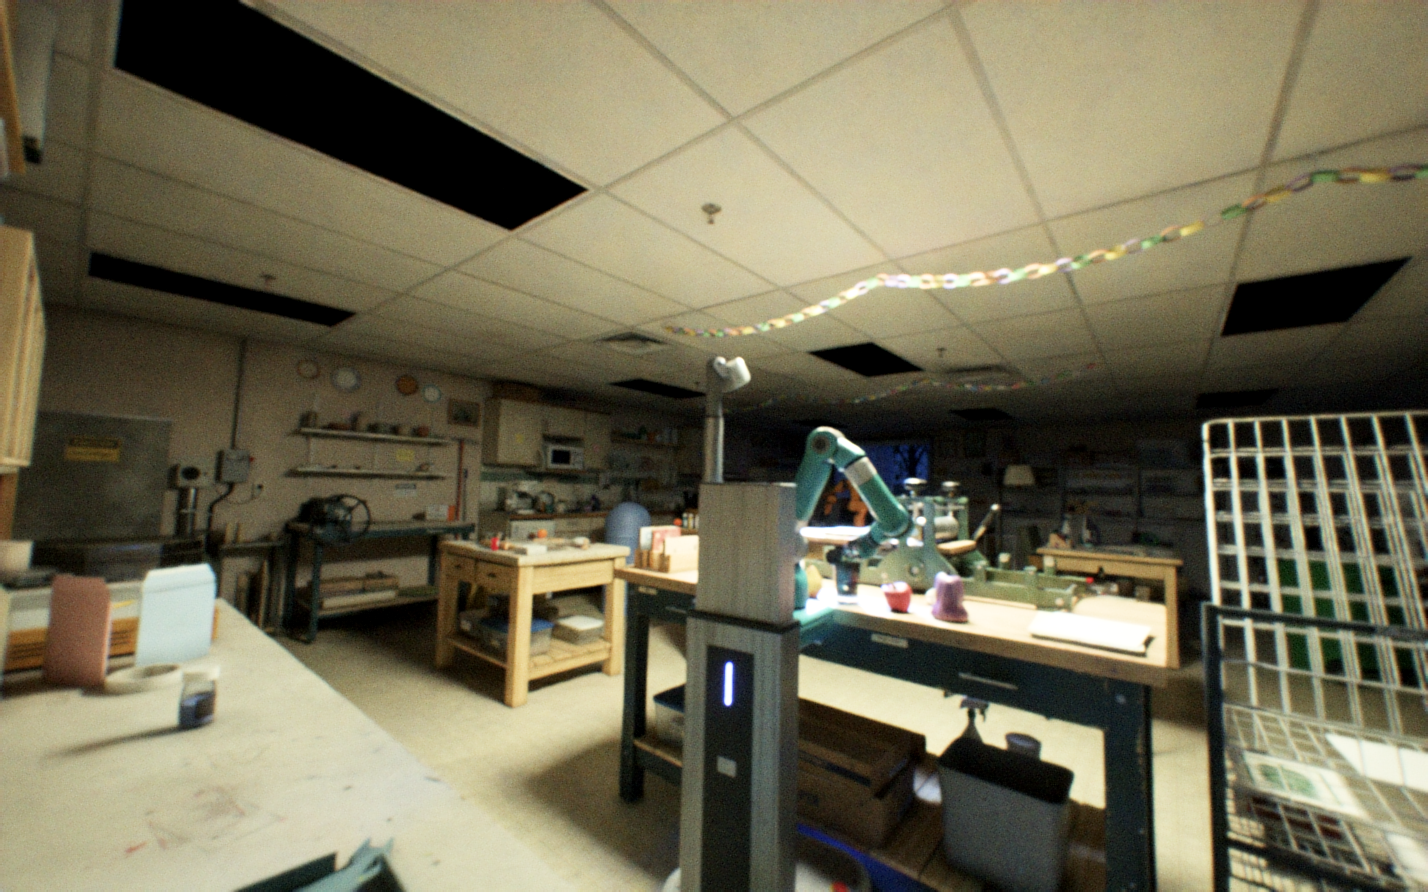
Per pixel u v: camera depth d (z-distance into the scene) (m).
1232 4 1.177
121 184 2.040
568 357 4.642
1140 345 3.811
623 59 1.375
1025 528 6.400
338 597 4.196
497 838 0.533
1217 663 1.102
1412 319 3.128
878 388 5.657
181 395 3.973
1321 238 2.205
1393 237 2.182
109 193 2.108
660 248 2.462
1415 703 3.371
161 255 2.703
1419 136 1.583
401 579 5.082
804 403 6.774
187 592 1.016
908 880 1.417
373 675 3.365
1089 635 1.235
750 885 1.155
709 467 1.452
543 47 1.343
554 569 3.180
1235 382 4.900
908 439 9.539
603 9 1.230
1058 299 2.964
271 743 0.710
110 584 1.338
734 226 2.237
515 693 2.942
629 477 7.273
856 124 1.593
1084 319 3.281
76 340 3.594
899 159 1.753
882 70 1.388
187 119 1.655
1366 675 3.673
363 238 2.444
